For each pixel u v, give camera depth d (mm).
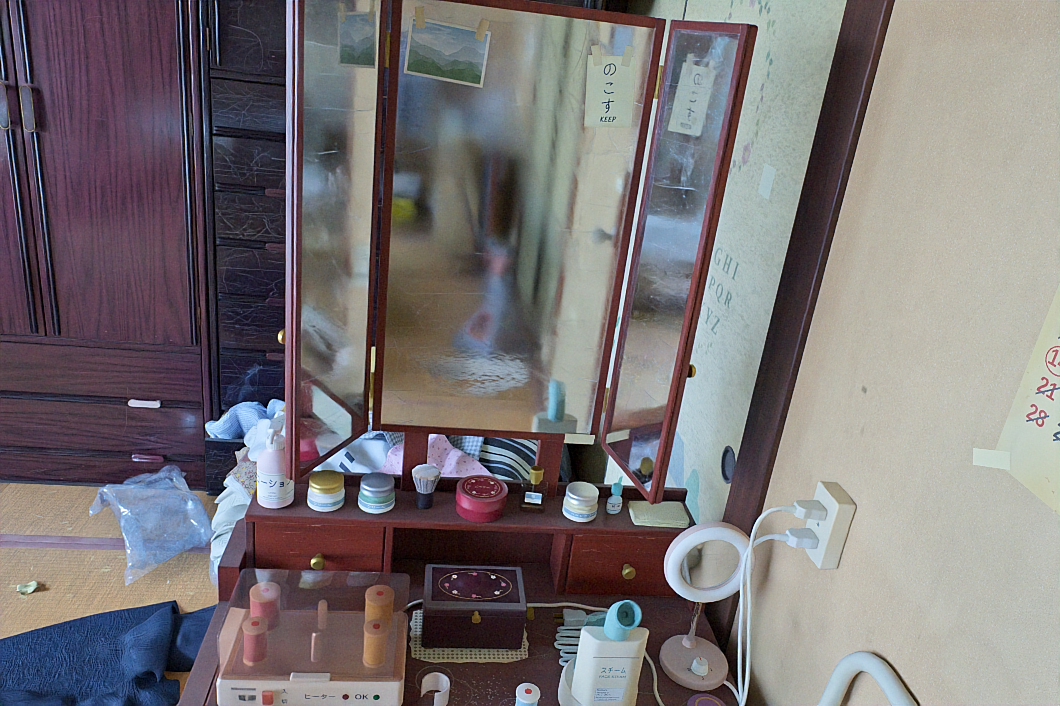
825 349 1070
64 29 2010
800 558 1098
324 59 927
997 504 736
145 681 1790
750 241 1375
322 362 1076
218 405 2433
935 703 801
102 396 2383
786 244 1235
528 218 1141
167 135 2130
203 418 2449
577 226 1153
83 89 2066
